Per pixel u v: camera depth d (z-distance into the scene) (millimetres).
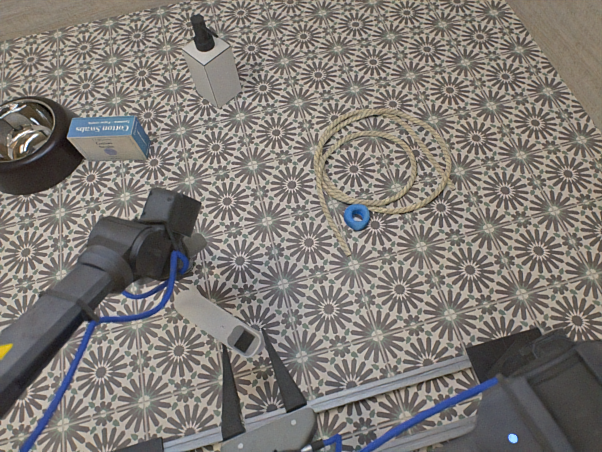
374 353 710
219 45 854
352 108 936
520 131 889
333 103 945
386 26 1042
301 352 716
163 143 919
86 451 666
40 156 839
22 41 1079
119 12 1097
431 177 851
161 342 734
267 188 858
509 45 995
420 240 794
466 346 708
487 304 737
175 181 876
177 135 927
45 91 1001
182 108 959
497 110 916
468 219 808
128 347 733
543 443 279
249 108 950
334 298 754
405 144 877
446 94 941
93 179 887
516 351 672
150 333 742
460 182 843
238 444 483
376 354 709
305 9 1081
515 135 886
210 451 658
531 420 285
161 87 989
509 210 812
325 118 928
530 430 285
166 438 669
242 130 924
